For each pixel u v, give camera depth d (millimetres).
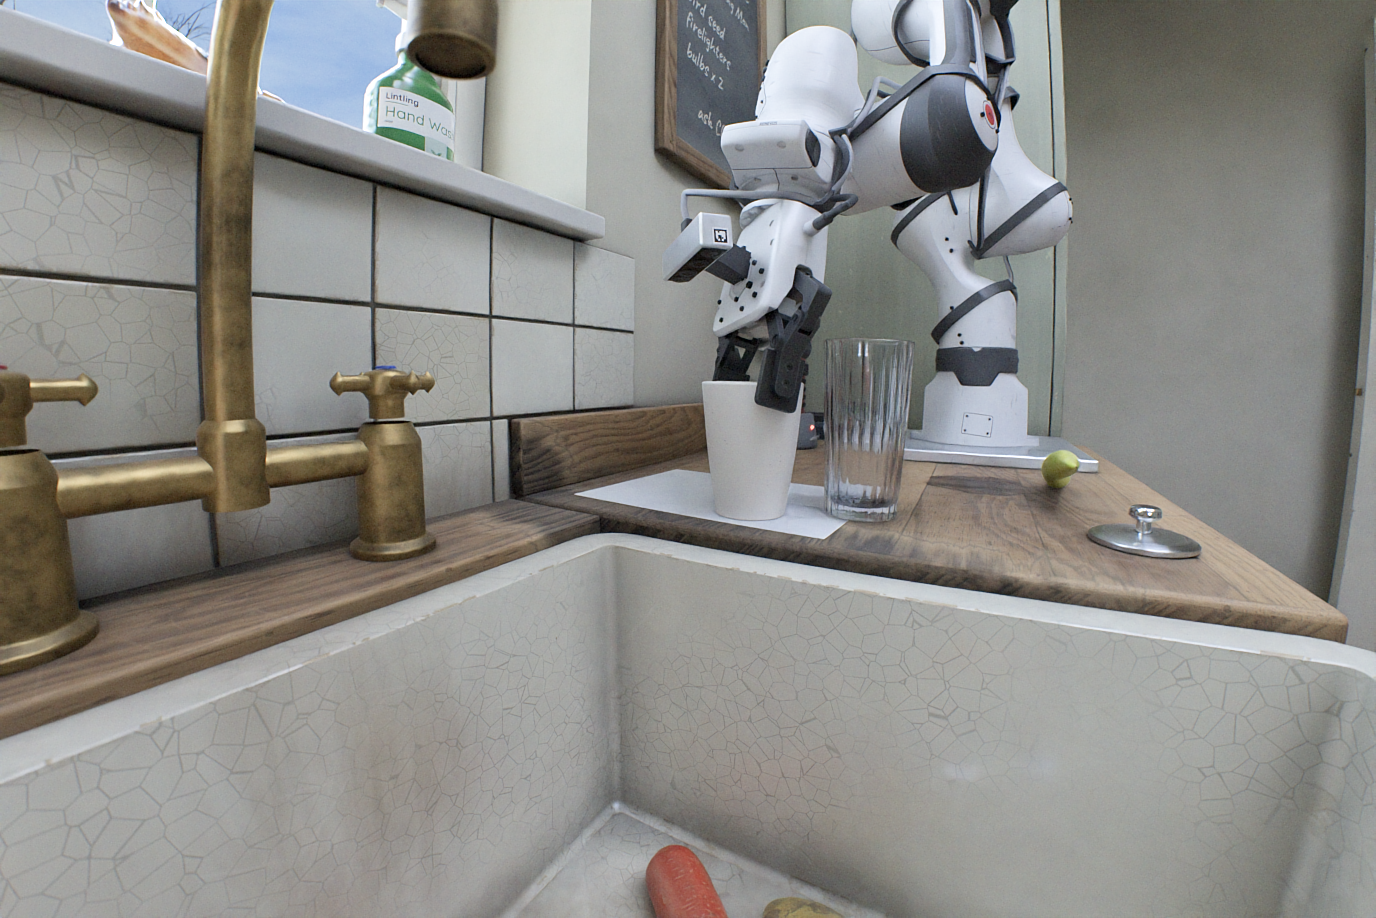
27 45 179
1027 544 334
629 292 622
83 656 175
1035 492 490
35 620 168
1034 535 353
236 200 231
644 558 374
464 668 278
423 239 387
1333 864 177
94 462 226
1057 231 663
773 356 378
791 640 321
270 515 302
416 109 403
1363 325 1140
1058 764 246
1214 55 1371
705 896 281
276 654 209
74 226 214
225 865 173
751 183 425
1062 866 244
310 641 223
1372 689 174
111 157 223
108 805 144
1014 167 668
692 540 390
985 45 649
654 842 362
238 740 180
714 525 395
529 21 587
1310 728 192
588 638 371
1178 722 219
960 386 737
